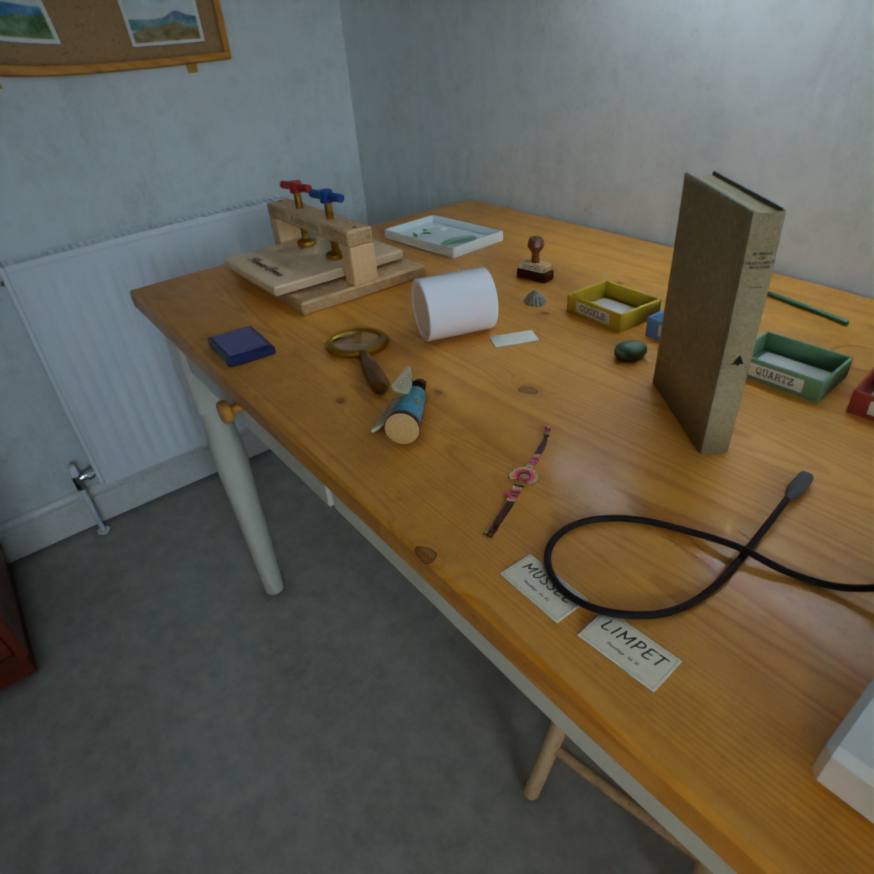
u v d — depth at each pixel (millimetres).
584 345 771
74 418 1482
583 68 1074
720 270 500
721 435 556
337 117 1660
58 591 1506
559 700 396
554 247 1095
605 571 460
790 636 403
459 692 1220
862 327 768
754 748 343
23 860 1010
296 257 1008
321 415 669
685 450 578
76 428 1494
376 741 1147
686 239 563
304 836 1013
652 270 972
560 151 1190
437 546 492
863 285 862
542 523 507
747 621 415
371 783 1082
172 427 1658
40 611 1454
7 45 1185
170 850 1002
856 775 295
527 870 952
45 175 1304
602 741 373
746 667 386
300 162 1651
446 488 552
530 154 1252
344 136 1696
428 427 637
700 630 412
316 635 1355
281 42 1487
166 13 1305
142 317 1485
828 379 621
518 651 415
